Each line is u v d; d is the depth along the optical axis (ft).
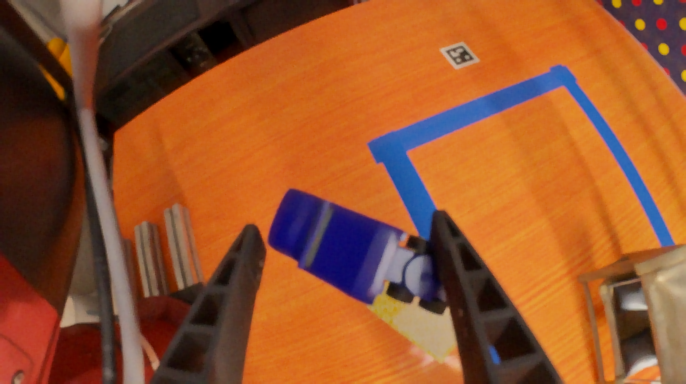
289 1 2.448
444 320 1.029
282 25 2.636
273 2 2.402
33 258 0.178
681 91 1.100
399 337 1.056
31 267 0.175
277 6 2.450
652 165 1.040
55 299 0.220
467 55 1.433
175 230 1.281
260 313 1.173
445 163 1.257
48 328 0.207
